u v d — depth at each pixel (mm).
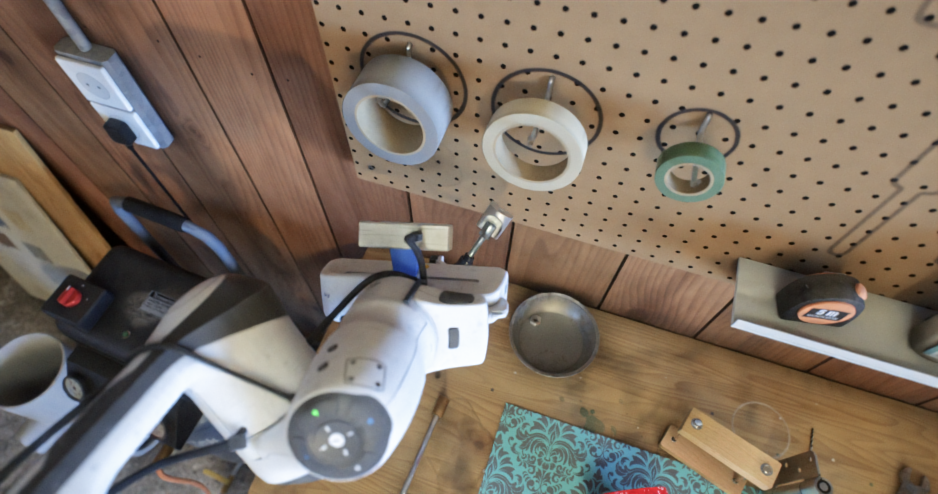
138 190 1223
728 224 626
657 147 565
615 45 482
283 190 986
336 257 1161
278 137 843
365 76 546
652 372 899
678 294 833
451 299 486
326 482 823
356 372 367
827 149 498
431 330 468
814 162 515
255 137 866
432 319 475
